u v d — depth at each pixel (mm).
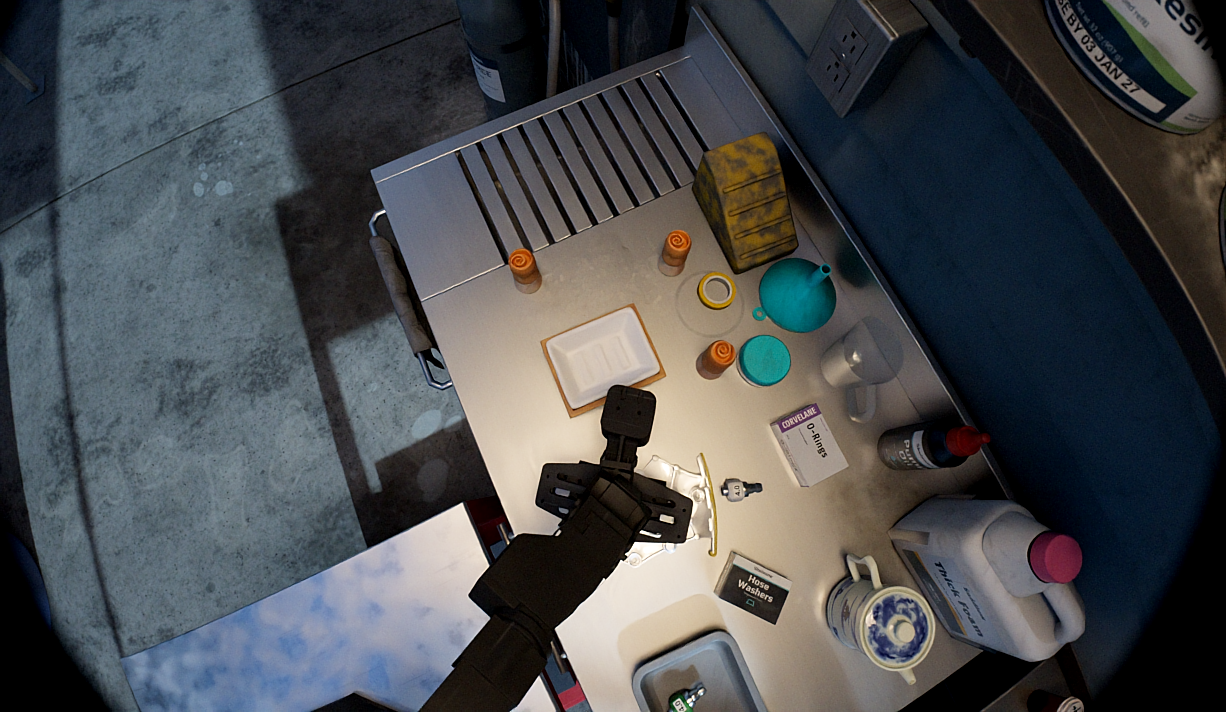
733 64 756
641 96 833
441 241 754
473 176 787
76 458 1452
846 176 662
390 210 768
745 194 697
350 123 1816
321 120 1820
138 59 1918
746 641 601
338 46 1922
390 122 1818
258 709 545
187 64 1905
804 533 639
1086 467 472
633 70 848
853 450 669
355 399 1529
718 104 829
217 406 1515
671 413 683
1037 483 549
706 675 587
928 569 568
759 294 728
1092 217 384
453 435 1500
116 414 1499
